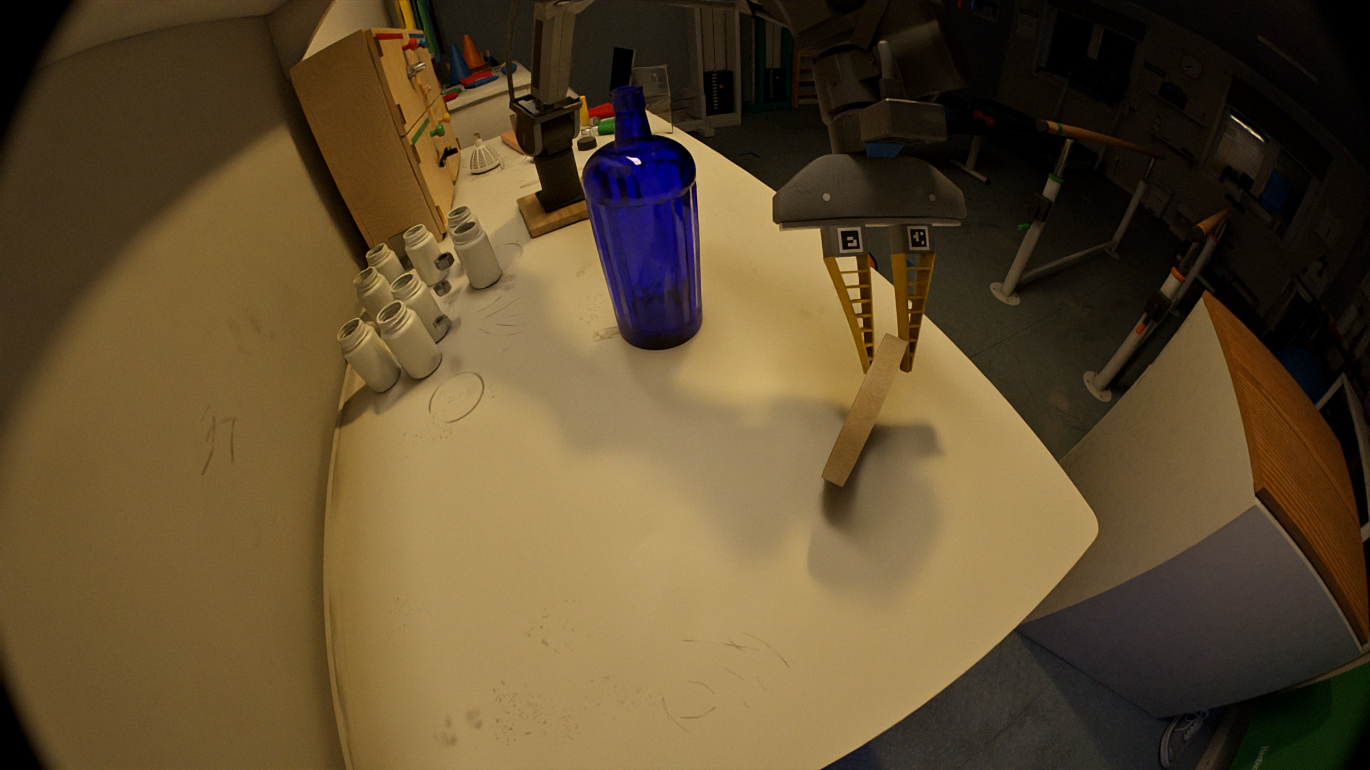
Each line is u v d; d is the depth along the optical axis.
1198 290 1.770
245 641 0.163
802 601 0.272
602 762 0.210
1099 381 1.232
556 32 0.364
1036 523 0.282
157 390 0.140
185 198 0.162
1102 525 0.663
